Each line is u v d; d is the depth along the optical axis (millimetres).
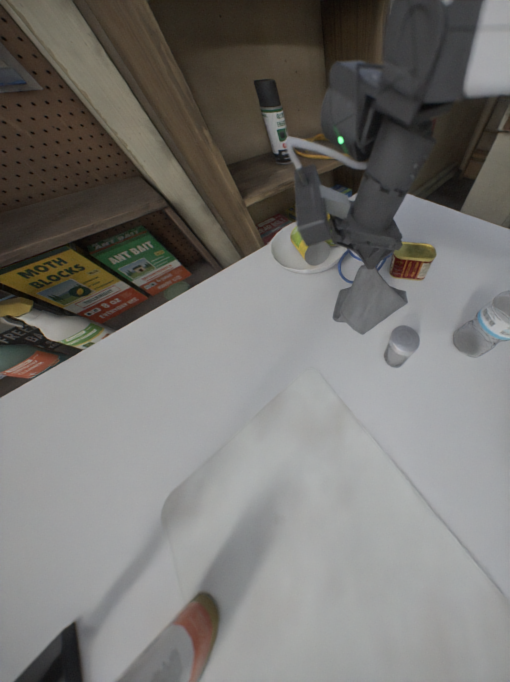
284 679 182
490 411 317
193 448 290
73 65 381
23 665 188
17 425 309
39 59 459
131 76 444
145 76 394
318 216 180
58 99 500
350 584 214
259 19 550
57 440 297
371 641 194
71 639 193
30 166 517
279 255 529
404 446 290
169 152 541
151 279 793
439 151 2008
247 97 619
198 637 178
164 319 430
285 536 236
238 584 215
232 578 217
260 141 711
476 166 2560
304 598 209
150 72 367
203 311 442
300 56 669
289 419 310
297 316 432
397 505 251
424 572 219
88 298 682
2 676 185
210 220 707
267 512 248
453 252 564
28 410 322
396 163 180
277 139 610
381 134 177
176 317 433
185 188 607
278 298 464
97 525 244
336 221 235
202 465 277
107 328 676
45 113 496
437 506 252
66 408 324
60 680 178
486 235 614
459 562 223
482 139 2526
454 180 2666
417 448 288
